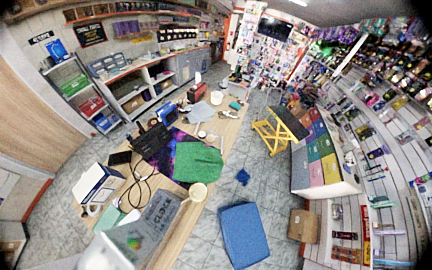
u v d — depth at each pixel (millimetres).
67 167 945
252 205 890
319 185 827
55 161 814
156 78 1760
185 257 744
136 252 74
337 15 675
